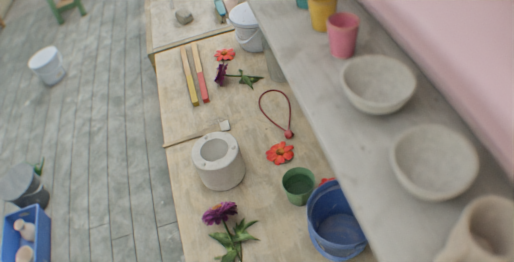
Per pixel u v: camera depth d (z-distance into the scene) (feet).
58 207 6.572
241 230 3.149
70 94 8.674
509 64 0.640
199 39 5.298
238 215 3.287
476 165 1.525
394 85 2.003
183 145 3.808
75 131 7.832
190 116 4.060
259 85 4.311
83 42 10.181
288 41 2.409
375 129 1.915
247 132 3.876
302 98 2.073
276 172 3.555
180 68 4.599
